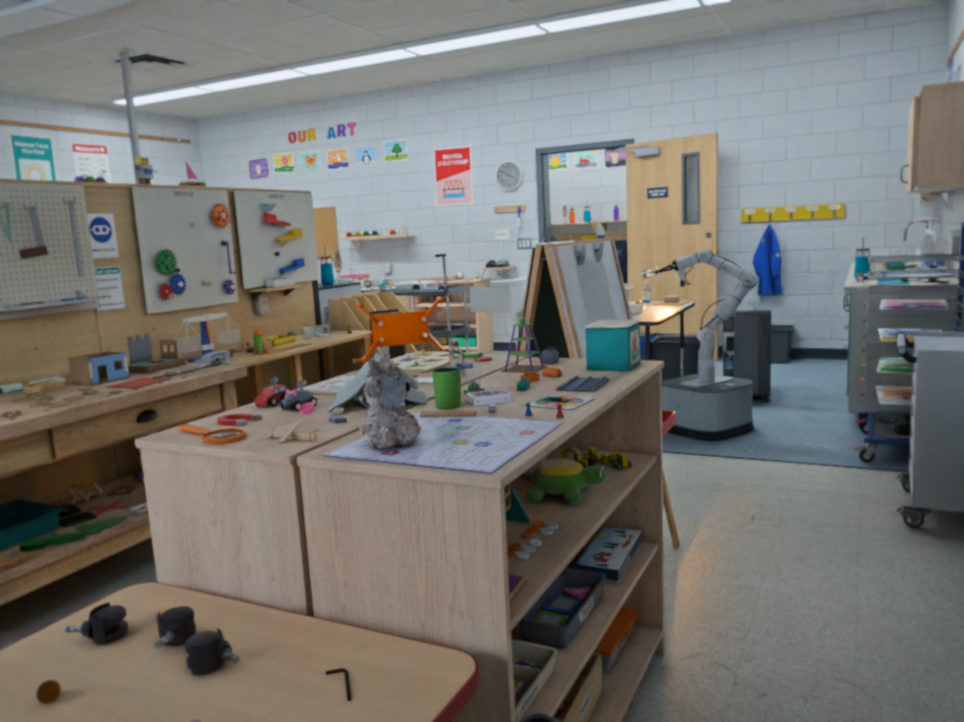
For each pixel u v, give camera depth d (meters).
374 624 1.385
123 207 3.588
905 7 6.163
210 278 4.037
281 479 1.425
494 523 1.234
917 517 3.117
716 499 3.576
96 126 8.473
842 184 6.604
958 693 2.054
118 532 2.896
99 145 8.512
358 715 1.083
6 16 5.048
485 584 1.262
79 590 2.962
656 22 6.242
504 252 8.135
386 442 1.389
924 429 3.031
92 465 3.483
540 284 2.565
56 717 1.115
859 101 6.440
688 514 3.410
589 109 7.472
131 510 3.077
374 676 1.177
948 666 2.177
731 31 6.670
